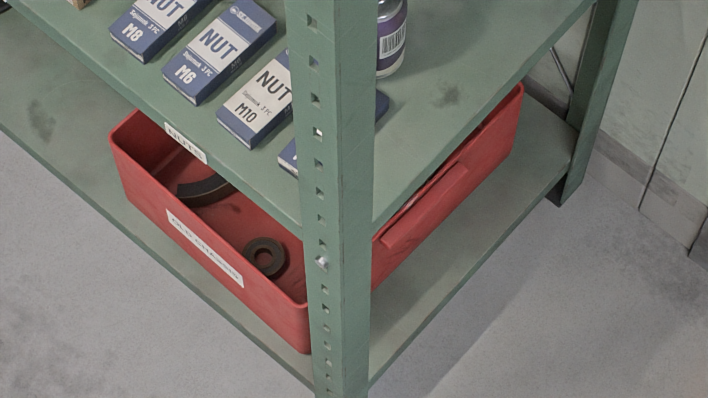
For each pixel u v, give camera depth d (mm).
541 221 1913
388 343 1725
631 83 1701
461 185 1734
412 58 1376
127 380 1834
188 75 1345
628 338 1854
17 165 1942
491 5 1397
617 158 1851
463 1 1398
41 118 1833
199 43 1358
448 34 1385
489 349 1849
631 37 1632
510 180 1803
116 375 1836
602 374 1837
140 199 1738
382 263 1696
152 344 1851
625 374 1837
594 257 1895
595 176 1925
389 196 1324
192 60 1351
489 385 1832
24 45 1871
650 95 1692
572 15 1399
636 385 1832
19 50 1869
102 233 1906
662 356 1846
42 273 1886
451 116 1354
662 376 1836
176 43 1382
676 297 1875
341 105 1047
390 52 1320
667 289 1879
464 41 1382
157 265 1890
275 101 1336
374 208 1320
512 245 1901
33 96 1844
